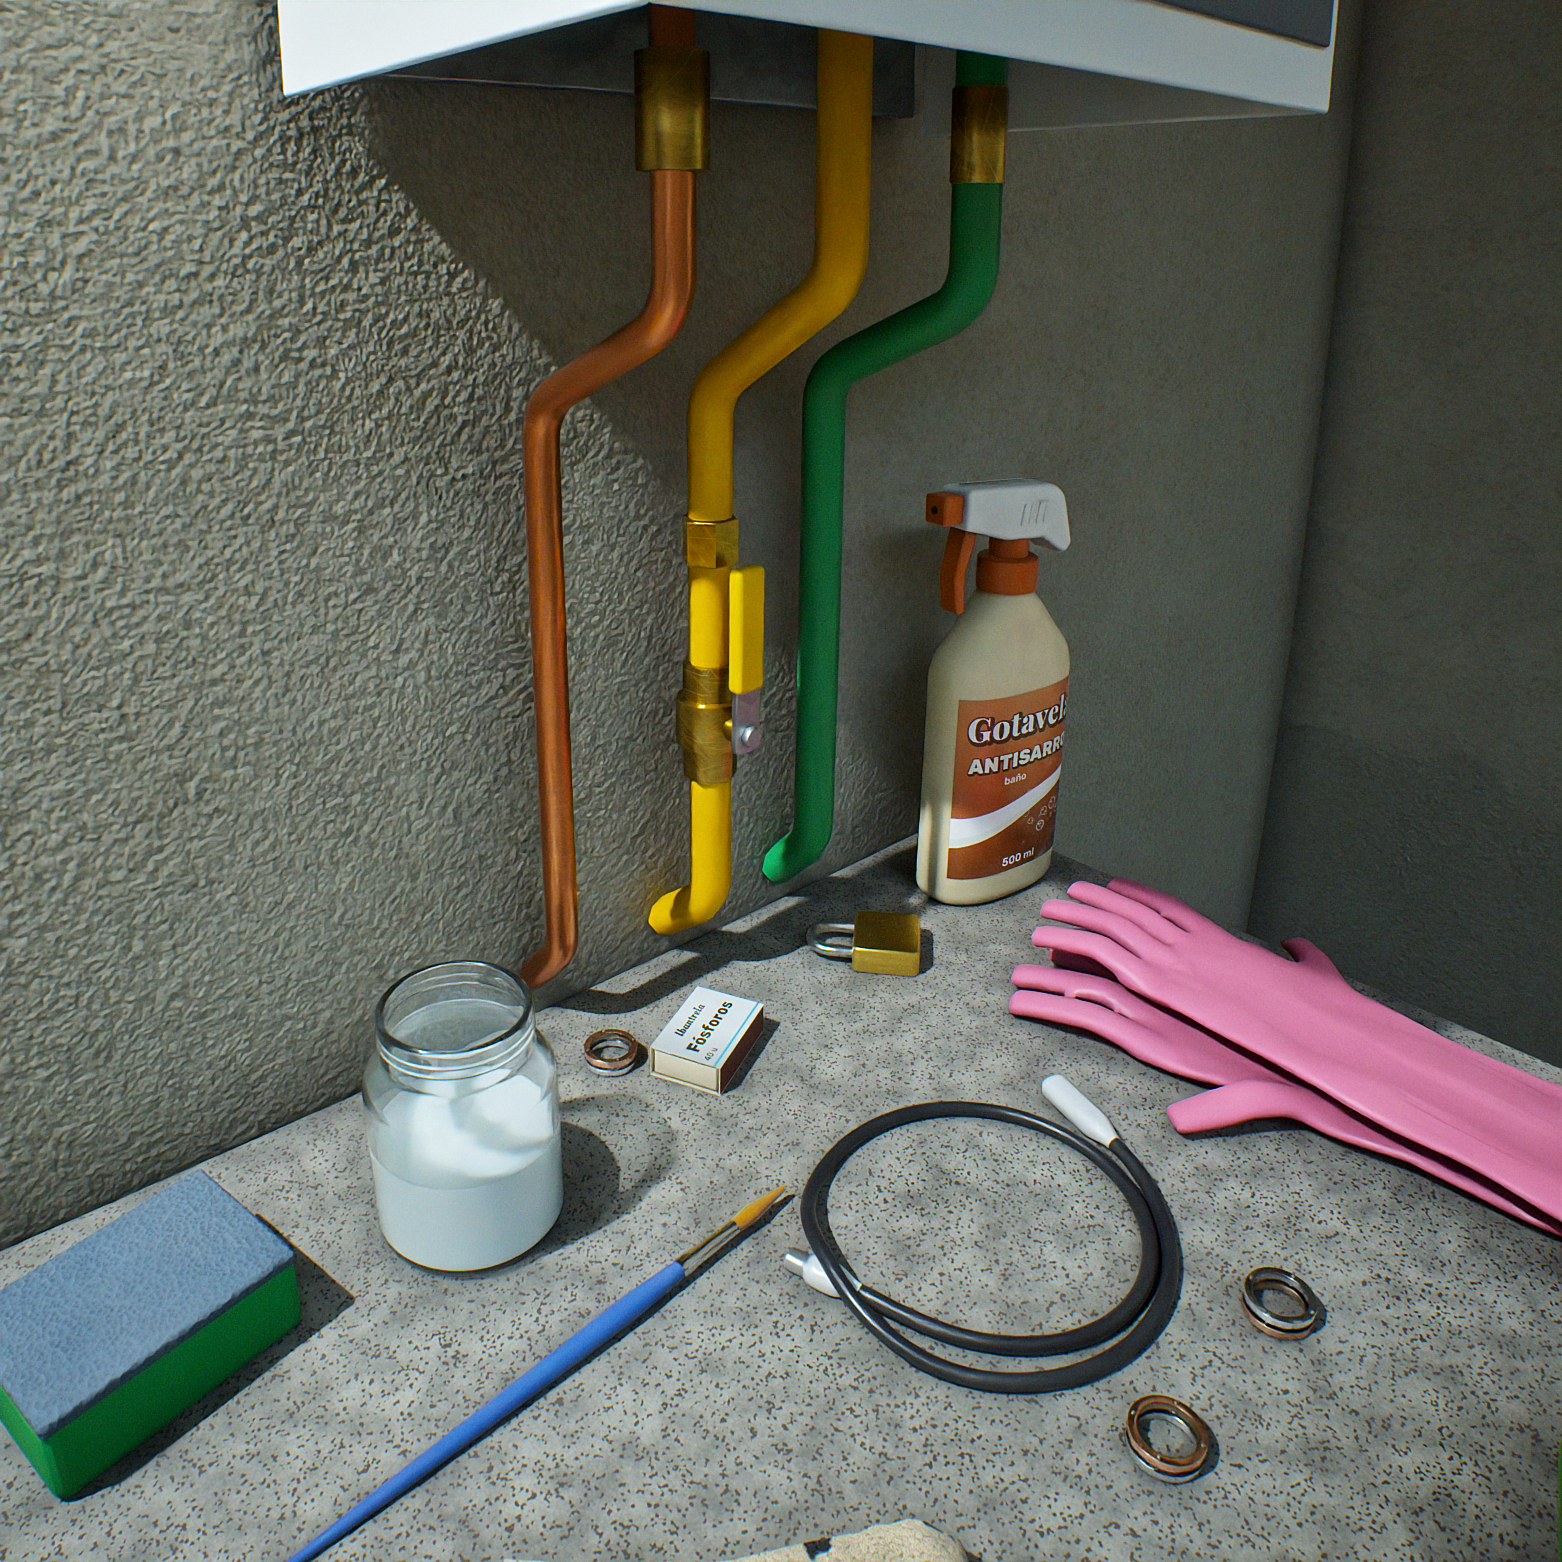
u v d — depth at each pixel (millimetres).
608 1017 598
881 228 649
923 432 708
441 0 327
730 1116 528
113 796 448
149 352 423
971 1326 417
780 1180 489
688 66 388
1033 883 716
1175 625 965
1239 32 418
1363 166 997
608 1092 544
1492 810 1008
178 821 467
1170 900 635
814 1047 573
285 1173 493
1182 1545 338
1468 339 959
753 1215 461
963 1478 362
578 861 606
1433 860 1055
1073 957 621
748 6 276
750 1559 321
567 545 561
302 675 489
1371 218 1001
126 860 456
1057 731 690
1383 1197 467
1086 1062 557
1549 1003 994
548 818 544
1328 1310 416
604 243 538
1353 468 1054
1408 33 948
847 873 733
